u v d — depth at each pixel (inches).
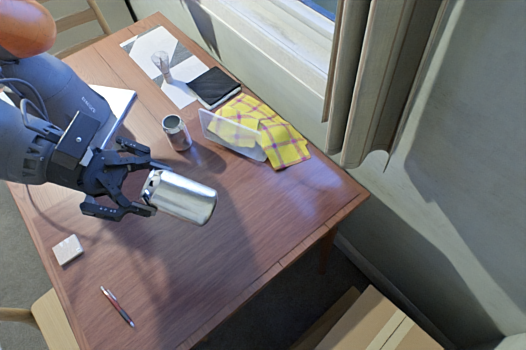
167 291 35.28
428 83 28.44
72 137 18.88
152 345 32.77
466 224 34.56
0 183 81.65
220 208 39.69
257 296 62.56
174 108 48.95
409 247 45.85
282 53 42.42
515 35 21.64
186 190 22.09
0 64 38.57
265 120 44.87
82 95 44.69
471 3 22.48
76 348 44.52
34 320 48.80
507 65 22.90
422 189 36.79
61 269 37.65
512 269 33.31
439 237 39.33
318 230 37.25
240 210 39.31
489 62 23.65
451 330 50.00
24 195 43.35
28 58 40.71
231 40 52.88
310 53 40.42
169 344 32.67
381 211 46.20
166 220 39.55
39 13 35.66
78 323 34.57
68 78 42.59
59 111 43.18
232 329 60.10
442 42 25.45
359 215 52.06
